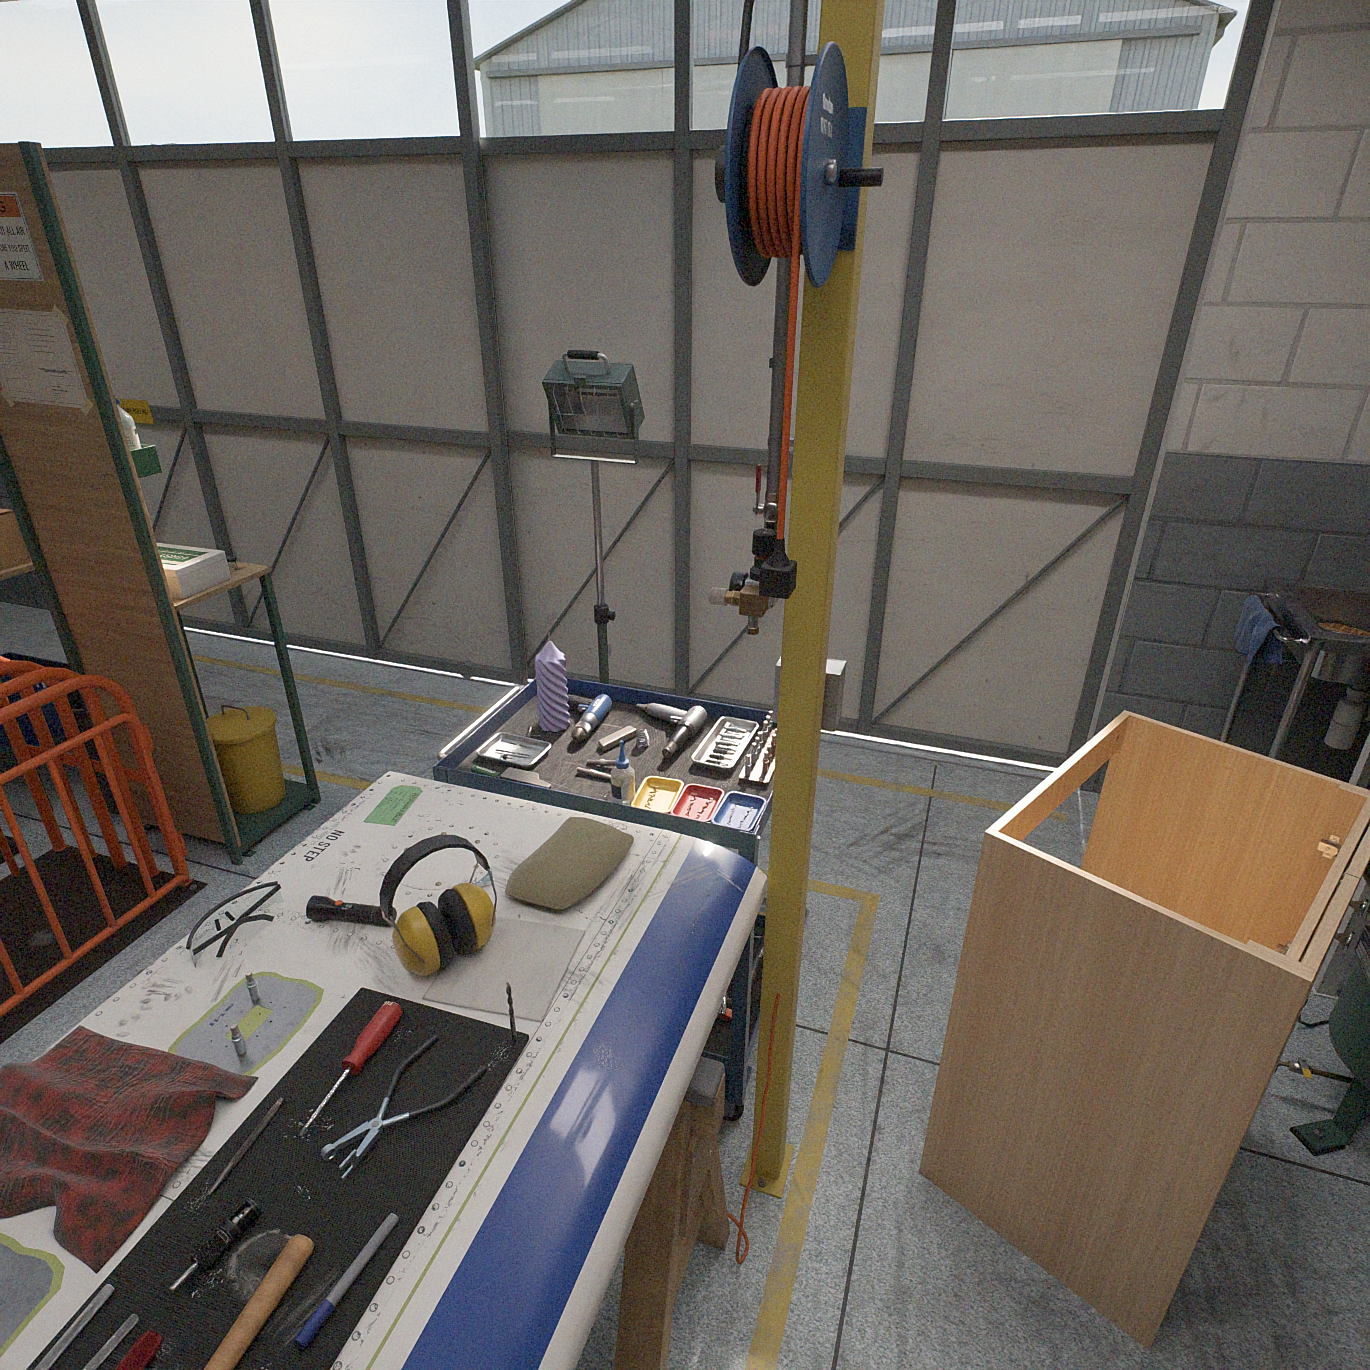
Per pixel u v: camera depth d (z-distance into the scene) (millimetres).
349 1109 990
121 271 3586
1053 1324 1568
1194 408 2504
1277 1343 1546
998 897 1448
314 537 3852
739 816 1621
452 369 3280
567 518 3461
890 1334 1551
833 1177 1810
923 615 3147
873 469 2946
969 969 1544
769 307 2872
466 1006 1134
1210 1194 1345
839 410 1098
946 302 2696
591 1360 1512
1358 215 2211
